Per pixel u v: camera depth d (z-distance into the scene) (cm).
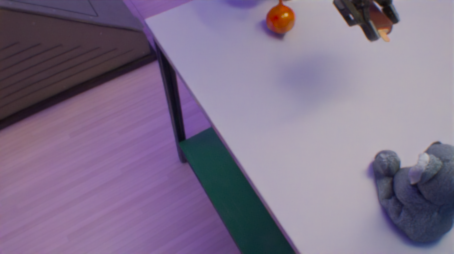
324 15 99.5
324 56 92.2
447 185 58.0
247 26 97.2
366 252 68.2
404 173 69.9
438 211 63.8
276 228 134.7
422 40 95.4
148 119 183.9
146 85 194.6
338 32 96.4
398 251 68.3
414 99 85.9
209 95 85.9
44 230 155.4
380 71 90.0
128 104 188.3
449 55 93.0
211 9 100.3
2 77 159.5
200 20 98.2
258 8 100.7
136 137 178.6
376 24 67.8
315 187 74.6
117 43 181.5
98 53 179.8
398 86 87.7
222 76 88.7
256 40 94.8
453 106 85.0
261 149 78.8
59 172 169.0
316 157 78.0
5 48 149.2
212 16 99.0
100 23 167.0
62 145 176.0
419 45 94.5
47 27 153.6
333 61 91.4
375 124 82.3
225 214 137.0
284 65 90.7
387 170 71.5
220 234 155.5
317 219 71.3
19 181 166.4
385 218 71.5
